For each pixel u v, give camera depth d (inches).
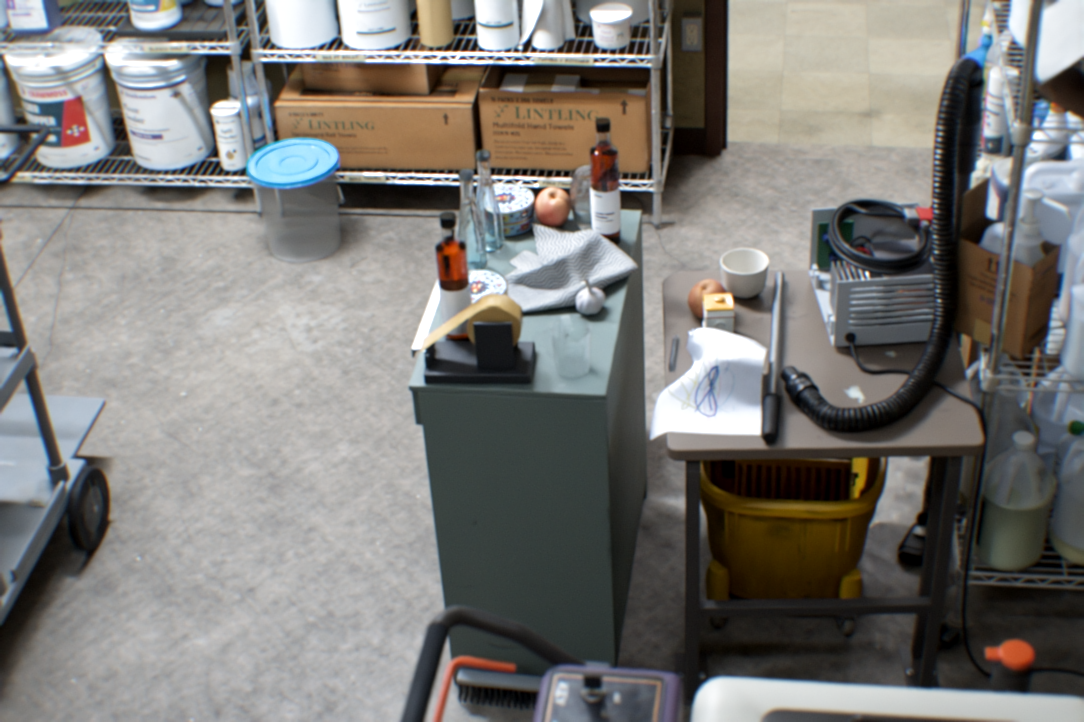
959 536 150.60
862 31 239.78
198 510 159.13
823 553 134.10
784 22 243.45
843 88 225.01
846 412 119.63
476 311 118.24
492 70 198.08
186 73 197.51
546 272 129.70
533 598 131.65
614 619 132.23
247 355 180.09
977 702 87.84
